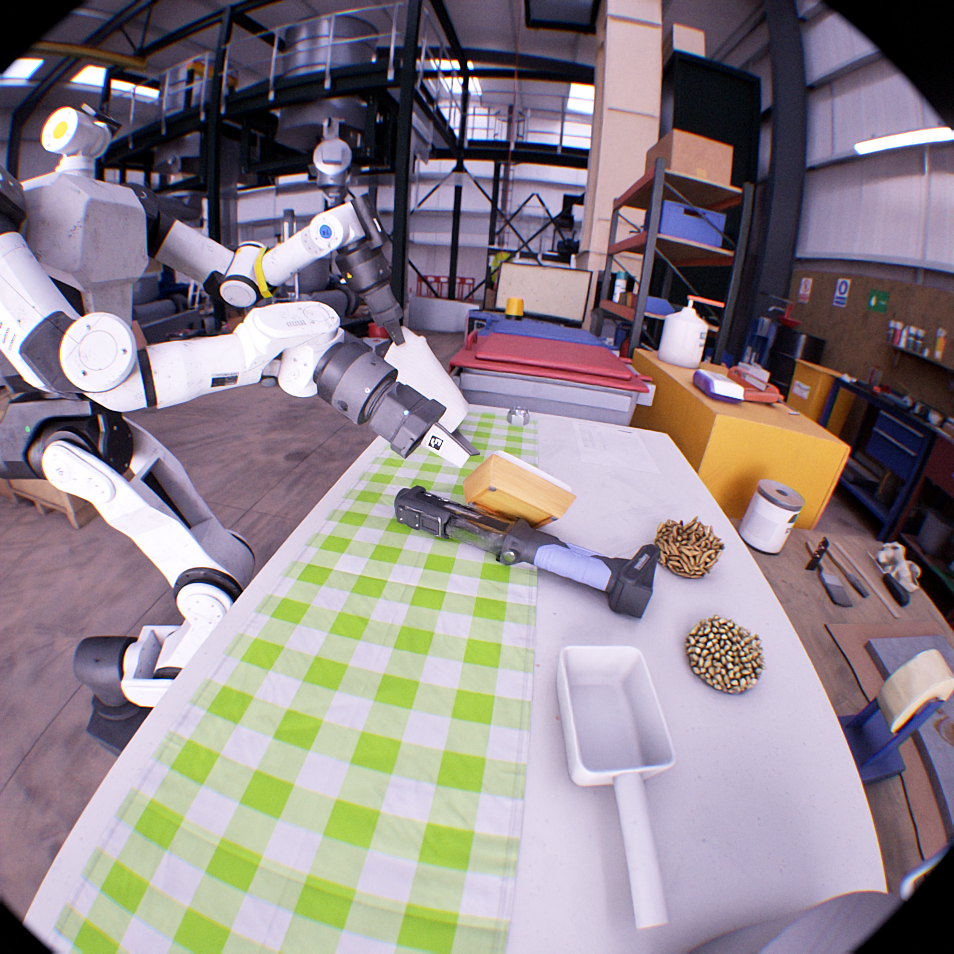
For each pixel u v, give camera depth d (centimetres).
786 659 35.7
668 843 21.2
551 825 23.4
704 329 127.4
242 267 68.1
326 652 36.1
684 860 19.8
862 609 56.8
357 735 29.1
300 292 419.7
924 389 187.8
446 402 81.3
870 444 209.4
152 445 63.1
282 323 42.7
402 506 53.2
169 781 22.5
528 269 449.3
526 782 26.5
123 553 153.3
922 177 138.5
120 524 55.0
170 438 264.6
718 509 64.6
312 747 27.6
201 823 20.4
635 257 400.0
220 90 399.2
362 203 57.9
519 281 460.5
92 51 232.1
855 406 276.9
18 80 242.5
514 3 463.6
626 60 293.9
